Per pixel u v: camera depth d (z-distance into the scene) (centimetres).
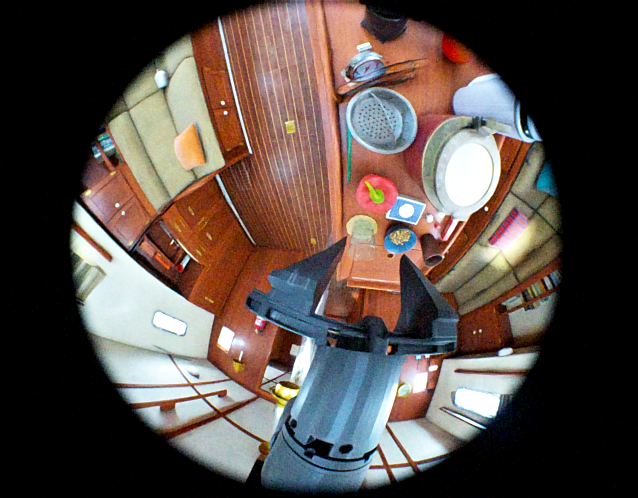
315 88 45.3
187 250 91.1
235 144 71.3
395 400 53.9
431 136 9.0
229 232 149.5
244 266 182.6
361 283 60.6
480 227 49.8
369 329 6.0
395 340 5.7
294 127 71.1
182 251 105.8
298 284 6.8
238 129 67.2
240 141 74.6
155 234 73.4
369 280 59.0
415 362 76.2
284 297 7.9
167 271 90.8
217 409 26.6
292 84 43.4
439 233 29.2
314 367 5.2
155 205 49.0
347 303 329.2
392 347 6.8
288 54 23.4
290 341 262.8
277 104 56.5
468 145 6.1
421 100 8.9
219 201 125.2
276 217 148.9
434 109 8.9
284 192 120.2
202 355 85.8
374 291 139.3
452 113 7.4
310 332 7.6
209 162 59.7
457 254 81.6
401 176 22.6
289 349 249.6
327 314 493.7
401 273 11.5
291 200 126.0
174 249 102.1
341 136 20.1
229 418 24.3
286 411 5.1
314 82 41.6
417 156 13.1
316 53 6.9
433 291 7.0
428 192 15.1
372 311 125.2
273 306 8.2
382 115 14.4
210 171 65.4
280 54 22.8
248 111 59.8
